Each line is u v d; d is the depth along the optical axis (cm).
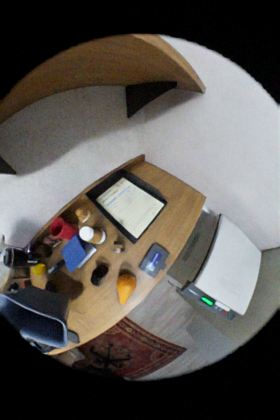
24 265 15.5
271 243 17.8
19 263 13.5
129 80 11.8
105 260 28.4
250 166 17.9
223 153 24.2
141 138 45.8
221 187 34.3
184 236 32.9
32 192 19.3
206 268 23.0
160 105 26.1
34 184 18.8
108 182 44.5
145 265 26.7
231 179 27.9
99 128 25.6
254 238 28.7
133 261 28.5
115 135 33.0
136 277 25.7
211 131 21.9
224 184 32.1
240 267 20.4
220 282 19.4
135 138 42.7
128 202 40.3
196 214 38.0
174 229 34.6
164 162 51.3
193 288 22.2
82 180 35.6
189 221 36.2
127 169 52.3
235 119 12.2
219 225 32.0
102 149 33.4
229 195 32.9
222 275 20.6
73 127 18.7
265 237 21.4
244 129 12.1
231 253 24.3
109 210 38.1
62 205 33.6
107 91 15.9
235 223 37.5
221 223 31.6
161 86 13.0
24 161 12.6
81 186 37.1
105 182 42.7
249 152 15.5
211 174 34.6
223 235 28.7
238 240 26.7
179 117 26.1
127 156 48.3
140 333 49.4
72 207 36.4
